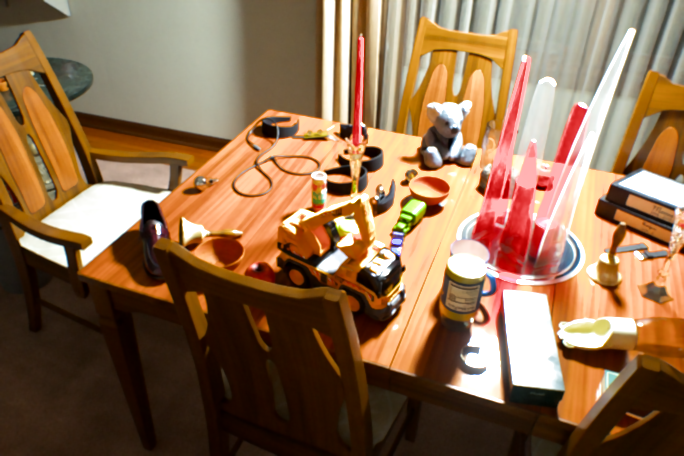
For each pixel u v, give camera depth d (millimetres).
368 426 1268
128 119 3626
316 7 2592
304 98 3151
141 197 2183
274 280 1388
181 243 1541
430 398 1253
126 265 1469
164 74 3358
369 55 2588
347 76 2737
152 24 3204
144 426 1789
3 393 2039
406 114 2339
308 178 1832
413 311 1358
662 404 896
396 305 1327
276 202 1717
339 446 1356
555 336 1302
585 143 1267
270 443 1445
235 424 1472
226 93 3293
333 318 971
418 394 1260
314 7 2861
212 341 1272
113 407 2002
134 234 1575
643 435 985
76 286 1882
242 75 3197
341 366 1088
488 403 1167
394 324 1322
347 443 1374
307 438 1382
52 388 2061
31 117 2001
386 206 1679
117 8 3220
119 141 3592
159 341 2252
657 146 1859
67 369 2131
